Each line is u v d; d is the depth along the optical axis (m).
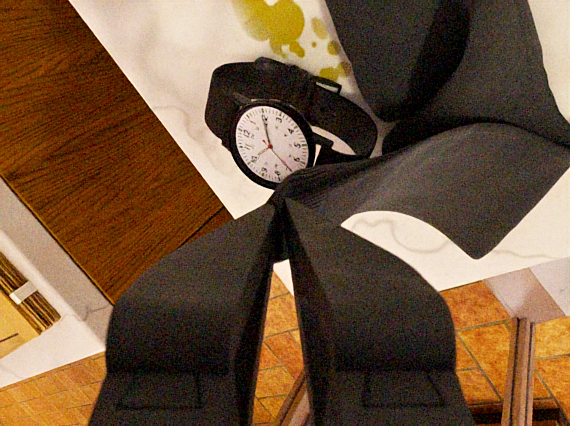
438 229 0.229
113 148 0.569
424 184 0.208
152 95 0.271
